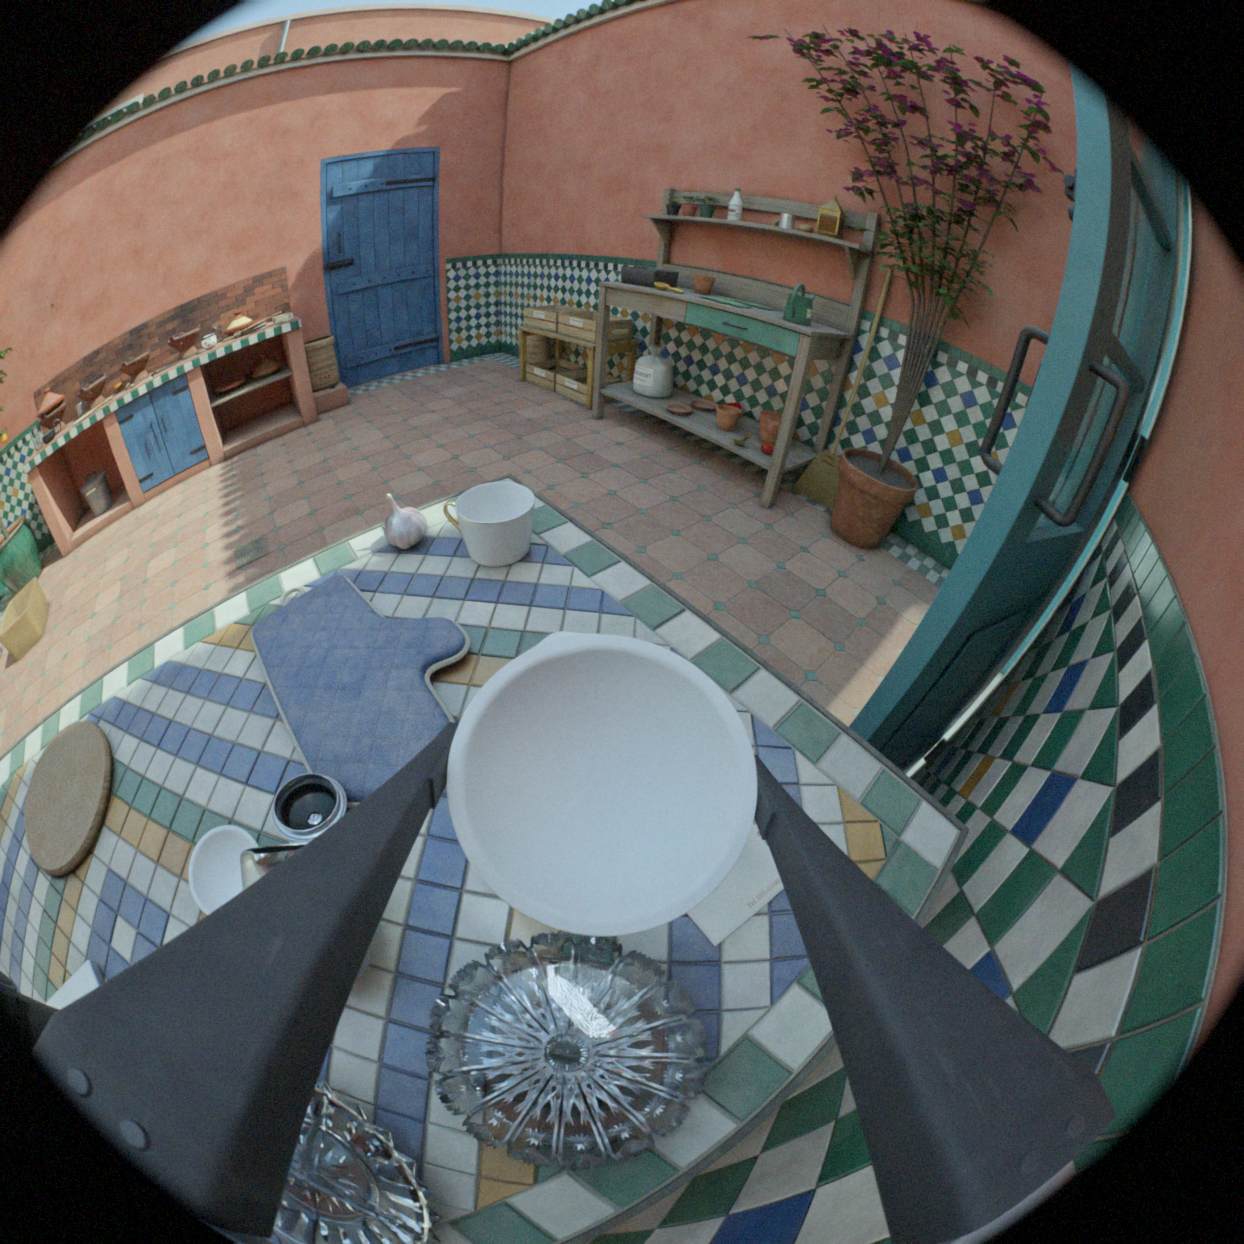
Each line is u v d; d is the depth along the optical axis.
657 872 0.111
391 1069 0.180
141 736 0.309
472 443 2.442
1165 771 0.125
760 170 1.549
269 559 1.665
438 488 2.079
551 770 0.131
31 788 0.201
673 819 0.123
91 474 1.868
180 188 1.111
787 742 0.386
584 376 3.149
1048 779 0.294
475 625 0.457
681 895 0.099
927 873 0.293
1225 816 0.056
